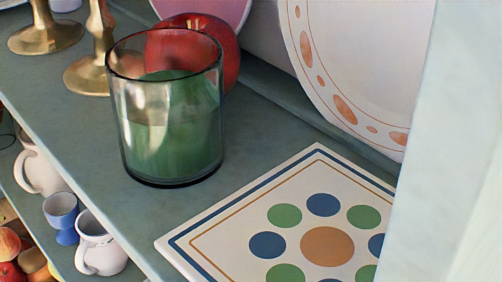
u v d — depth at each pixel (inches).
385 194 13.97
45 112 17.88
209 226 13.04
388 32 14.61
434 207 4.51
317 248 12.46
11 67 20.54
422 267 4.92
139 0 25.98
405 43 14.30
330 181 14.41
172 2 22.42
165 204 14.28
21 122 17.98
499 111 3.65
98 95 18.62
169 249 12.42
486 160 3.91
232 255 12.29
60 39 21.90
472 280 5.81
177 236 12.76
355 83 16.32
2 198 51.61
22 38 21.92
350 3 15.27
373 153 15.60
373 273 11.82
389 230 5.10
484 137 3.82
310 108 18.09
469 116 3.86
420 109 4.21
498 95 3.59
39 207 30.18
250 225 13.08
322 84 17.07
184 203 14.32
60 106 18.18
